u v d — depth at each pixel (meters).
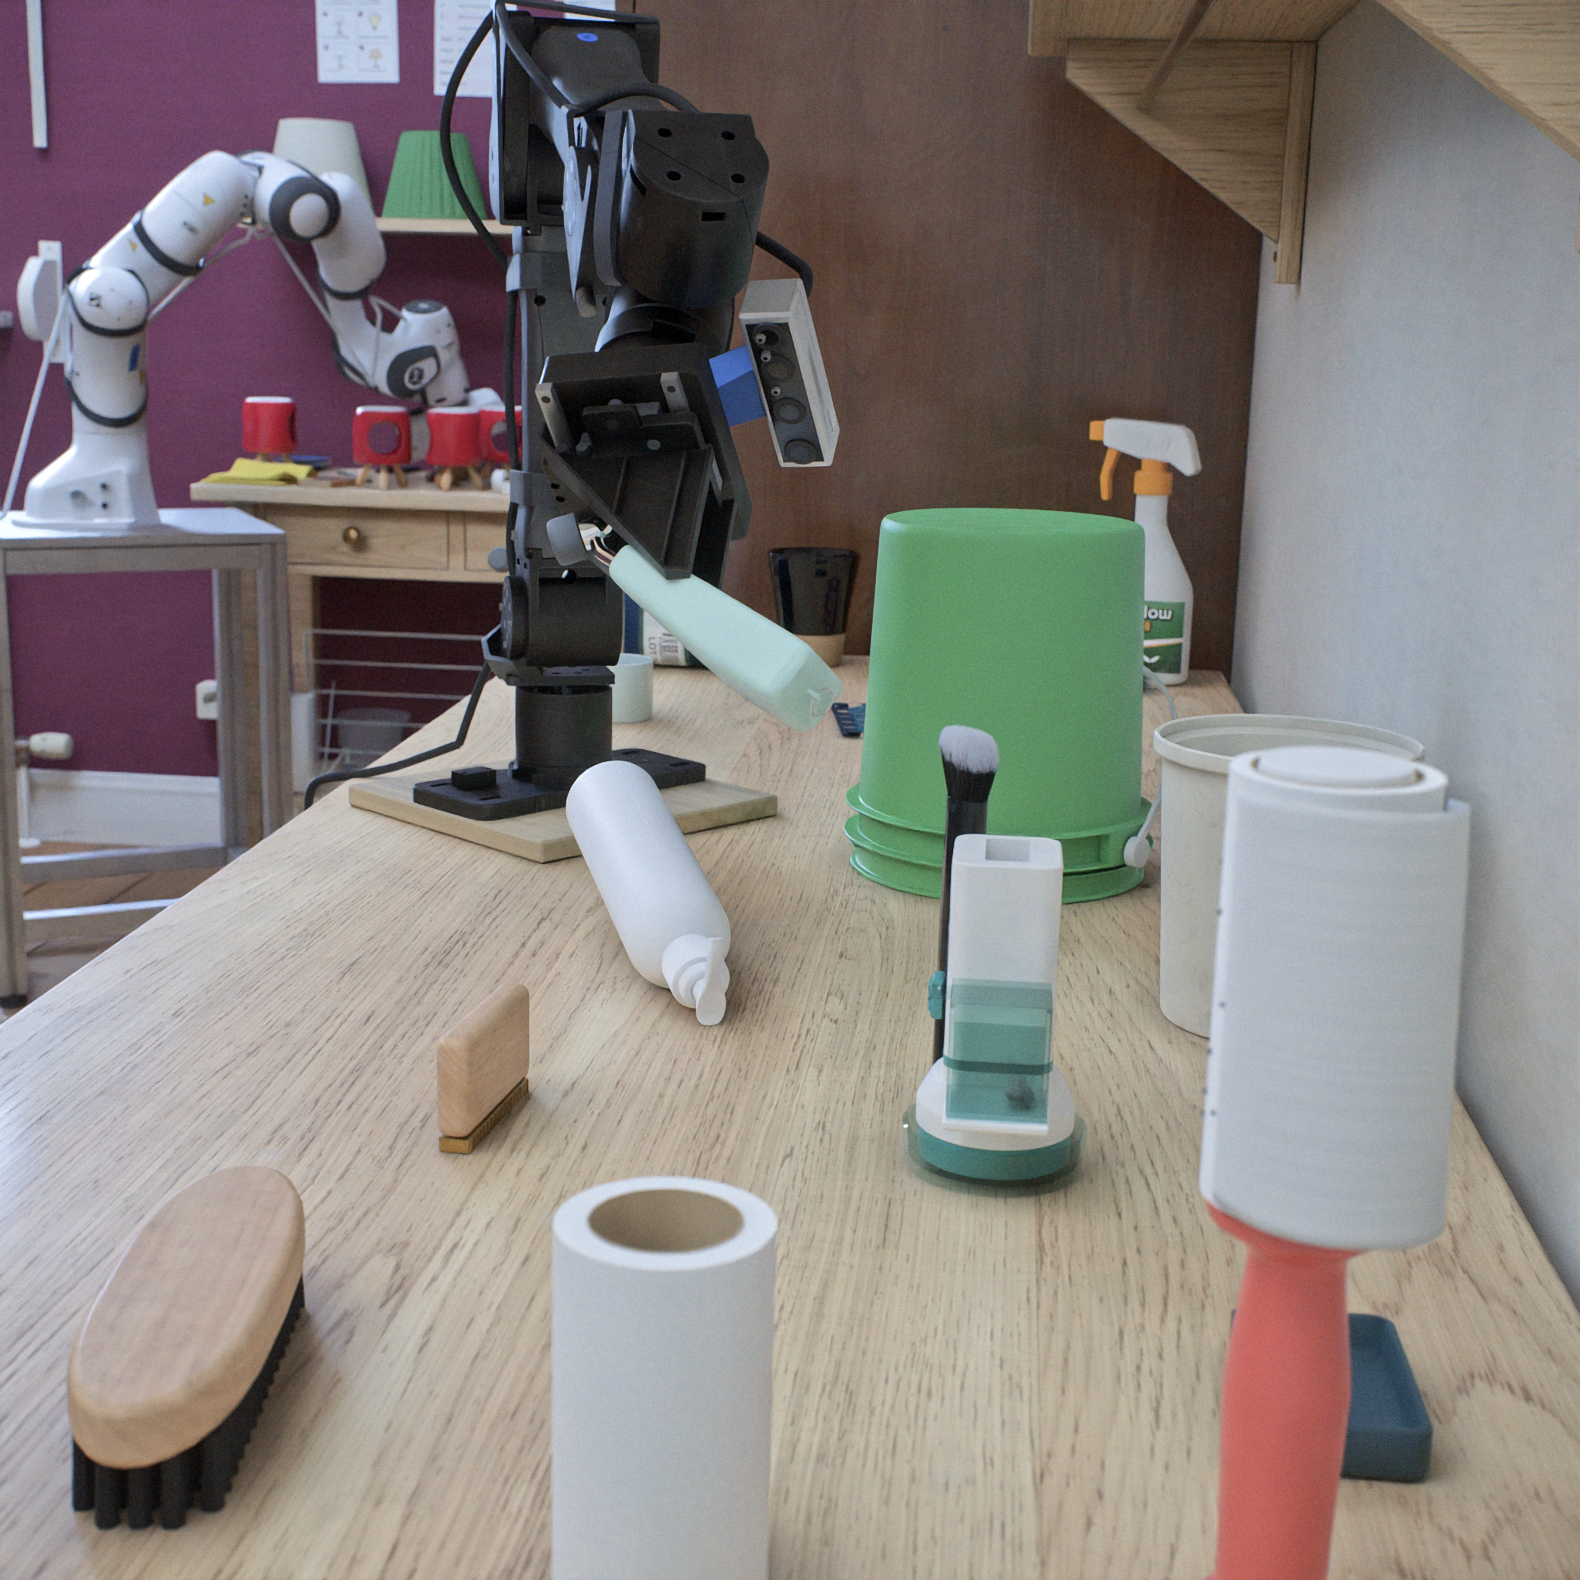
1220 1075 0.494
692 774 1.406
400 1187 0.793
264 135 4.021
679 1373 0.506
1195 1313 0.711
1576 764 0.822
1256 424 1.958
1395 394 1.250
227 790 3.762
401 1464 0.606
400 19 3.951
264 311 4.091
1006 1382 0.661
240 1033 0.953
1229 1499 0.519
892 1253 0.749
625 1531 0.515
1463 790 1.018
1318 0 1.443
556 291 1.278
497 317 4.048
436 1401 0.641
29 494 3.360
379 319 3.656
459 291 4.045
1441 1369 0.677
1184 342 2.006
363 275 3.581
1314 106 1.665
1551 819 0.854
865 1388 0.655
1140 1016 1.009
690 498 0.913
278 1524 0.575
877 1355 0.676
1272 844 0.470
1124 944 1.123
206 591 4.219
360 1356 0.667
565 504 0.968
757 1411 0.522
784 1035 0.969
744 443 2.068
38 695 4.300
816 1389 0.654
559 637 1.309
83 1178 0.794
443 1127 0.823
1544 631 0.880
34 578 4.249
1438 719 1.084
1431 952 0.469
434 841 1.296
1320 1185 0.475
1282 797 0.470
